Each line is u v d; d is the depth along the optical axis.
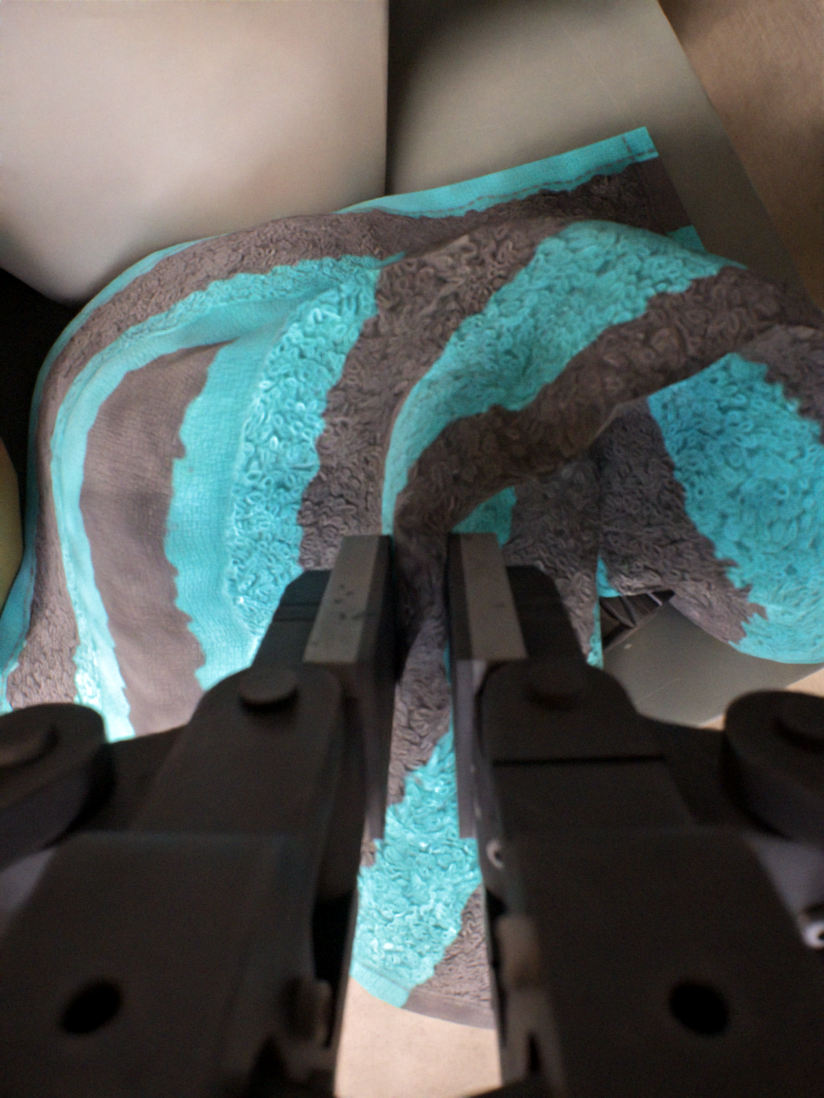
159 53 0.095
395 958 0.124
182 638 0.121
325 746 0.052
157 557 0.111
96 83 0.099
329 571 0.095
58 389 0.130
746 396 0.096
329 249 0.138
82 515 0.117
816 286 0.242
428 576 0.090
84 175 0.117
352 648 0.067
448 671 0.102
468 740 0.068
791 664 0.166
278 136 0.123
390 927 0.121
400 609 0.092
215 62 0.100
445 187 0.168
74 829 0.051
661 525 0.110
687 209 0.174
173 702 0.131
